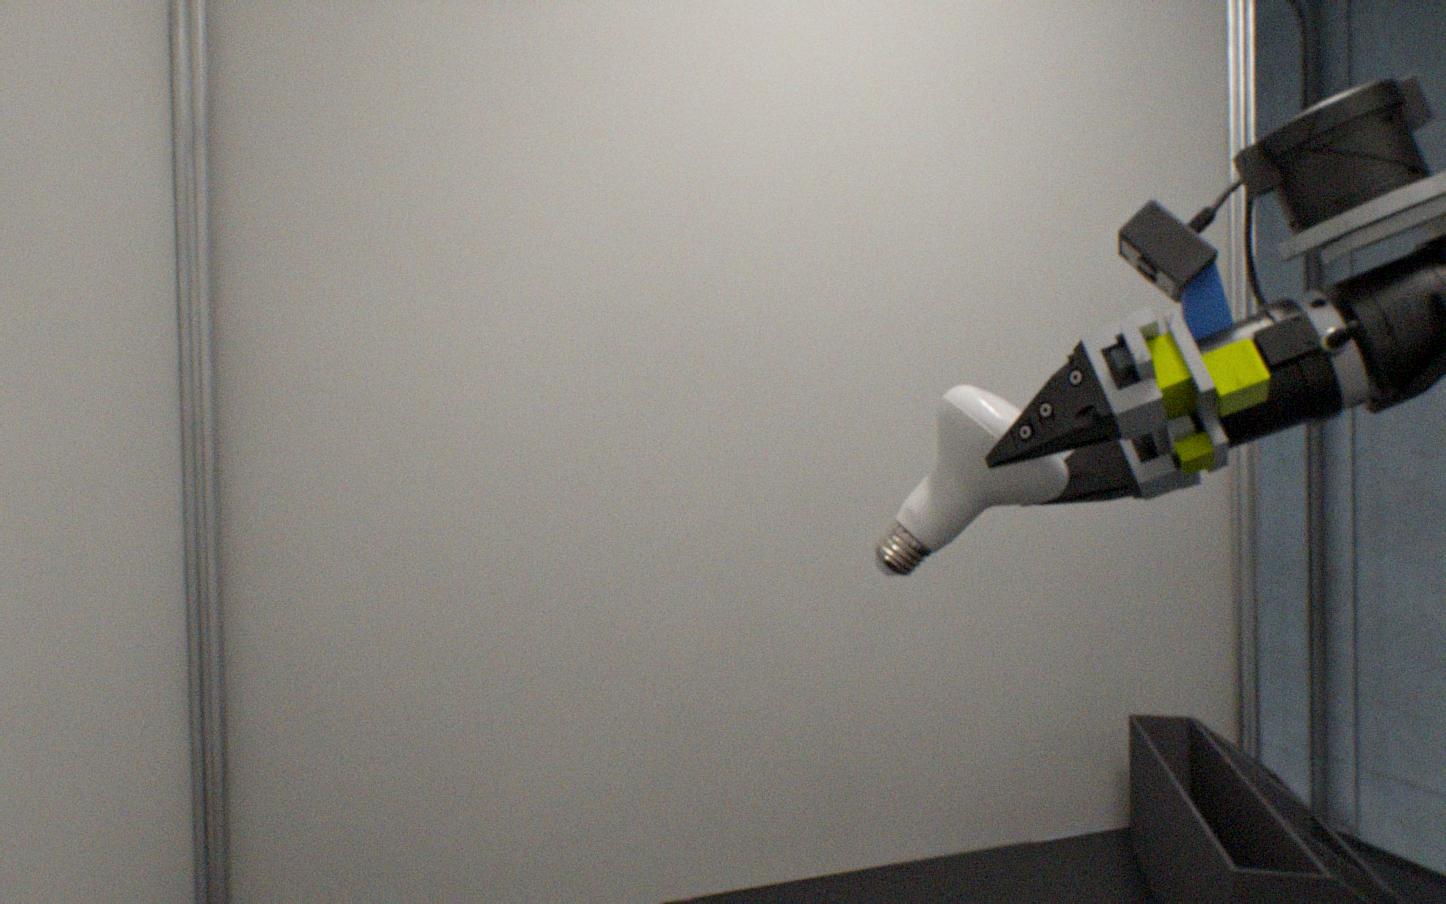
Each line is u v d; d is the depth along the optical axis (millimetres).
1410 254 442
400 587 739
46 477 415
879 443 859
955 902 796
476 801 758
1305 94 1755
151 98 614
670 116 798
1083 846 899
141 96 589
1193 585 966
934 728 879
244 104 702
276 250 710
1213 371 415
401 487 738
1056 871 849
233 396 702
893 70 859
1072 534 922
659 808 802
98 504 485
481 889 760
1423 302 422
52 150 433
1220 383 413
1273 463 1822
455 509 750
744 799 825
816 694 844
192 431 677
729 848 821
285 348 712
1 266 373
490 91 754
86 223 478
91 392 479
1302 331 432
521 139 762
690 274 805
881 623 862
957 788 887
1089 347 428
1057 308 914
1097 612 931
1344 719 1741
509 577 763
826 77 840
